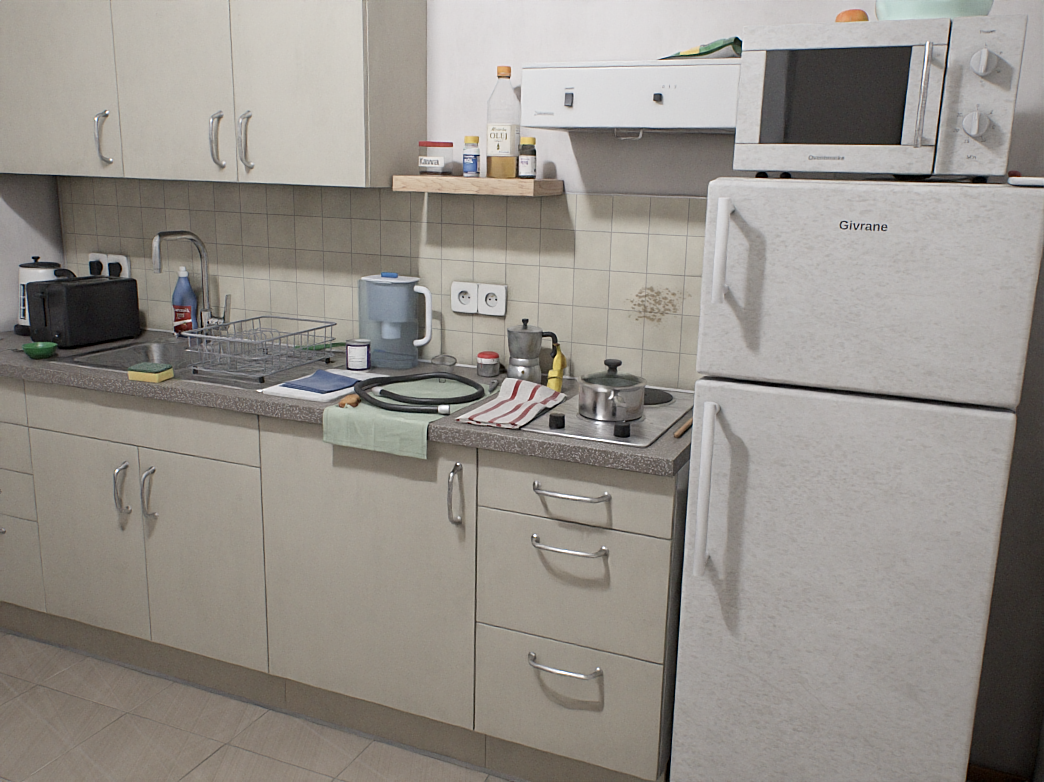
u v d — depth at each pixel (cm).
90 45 265.3
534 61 247.6
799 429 175.3
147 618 264.6
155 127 262.1
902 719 178.6
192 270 305.9
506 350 266.7
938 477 167.3
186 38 252.0
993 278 157.6
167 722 254.6
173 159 261.8
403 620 229.2
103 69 265.2
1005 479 163.3
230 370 251.5
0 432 273.3
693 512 186.9
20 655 287.0
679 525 202.2
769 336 174.1
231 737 248.6
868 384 168.9
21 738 246.6
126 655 280.7
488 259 263.3
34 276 300.1
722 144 232.9
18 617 296.9
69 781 230.1
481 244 263.2
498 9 248.7
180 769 235.3
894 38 163.8
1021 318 157.2
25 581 282.1
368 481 225.0
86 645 286.9
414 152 259.0
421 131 261.1
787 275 170.6
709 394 180.8
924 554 170.9
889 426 168.9
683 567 190.8
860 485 173.0
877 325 166.3
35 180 315.0
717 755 195.5
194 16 249.6
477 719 226.3
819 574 179.3
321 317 289.6
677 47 232.6
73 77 270.0
